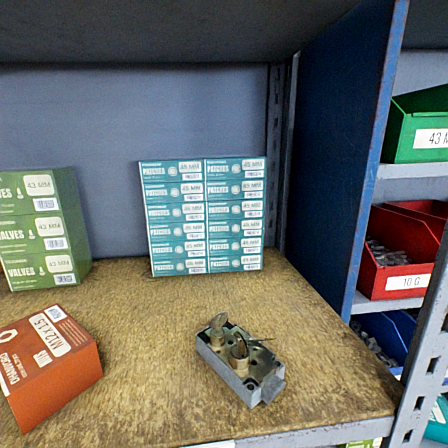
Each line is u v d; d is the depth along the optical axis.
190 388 0.284
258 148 0.599
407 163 0.374
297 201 0.592
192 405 0.265
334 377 0.291
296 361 0.314
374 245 0.578
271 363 0.280
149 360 0.323
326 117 0.453
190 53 0.461
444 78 0.576
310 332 0.361
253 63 0.539
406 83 0.570
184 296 0.457
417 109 0.480
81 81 0.514
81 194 0.587
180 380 0.294
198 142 0.579
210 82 0.542
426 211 0.675
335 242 0.451
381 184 0.645
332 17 0.344
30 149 0.544
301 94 0.539
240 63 0.536
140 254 0.653
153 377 0.299
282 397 0.270
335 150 0.433
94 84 0.518
